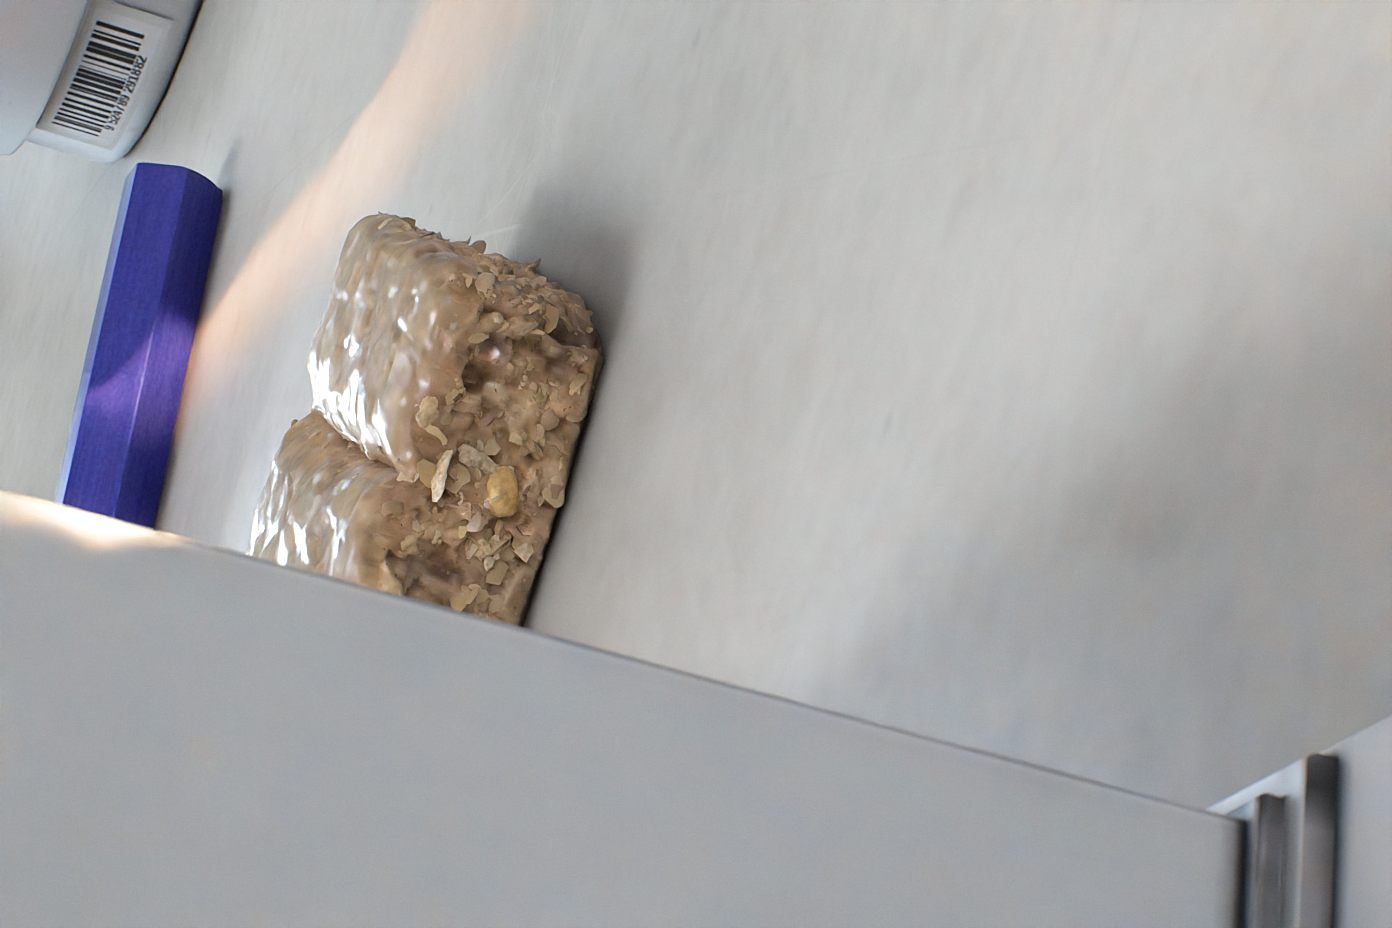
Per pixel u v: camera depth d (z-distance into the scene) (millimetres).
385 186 387
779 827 158
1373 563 174
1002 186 229
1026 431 215
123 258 462
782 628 244
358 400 304
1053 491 210
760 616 249
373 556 294
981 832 161
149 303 460
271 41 468
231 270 454
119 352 458
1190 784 185
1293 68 195
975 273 229
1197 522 192
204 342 458
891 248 244
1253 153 197
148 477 456
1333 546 178
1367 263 182
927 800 161
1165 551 194
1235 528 188
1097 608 200
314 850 149
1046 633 206
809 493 246
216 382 444
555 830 153
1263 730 179
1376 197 183
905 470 231
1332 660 175
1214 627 187
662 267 290
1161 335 202
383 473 299
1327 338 184
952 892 160
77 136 542
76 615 148
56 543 149
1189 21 209
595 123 318
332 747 151
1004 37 235
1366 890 162
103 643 148
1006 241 226
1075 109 221
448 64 375
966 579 218
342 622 153
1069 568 205
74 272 571
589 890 153
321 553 300
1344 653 174
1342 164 187
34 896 143
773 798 158
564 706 155
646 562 274
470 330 292
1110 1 220
